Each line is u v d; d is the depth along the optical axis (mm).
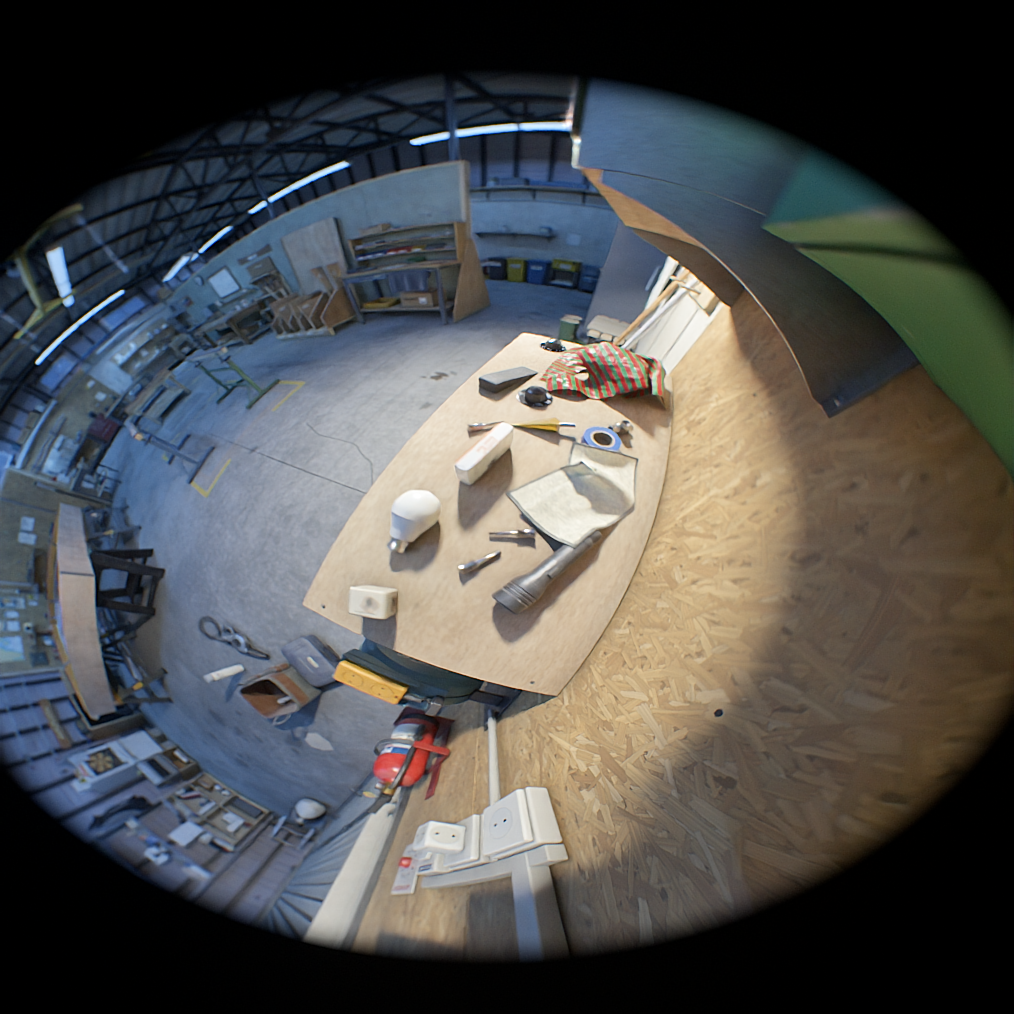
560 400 412
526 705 318
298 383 1587
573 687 258
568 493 350
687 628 168
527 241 1559
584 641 296
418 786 274
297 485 1286
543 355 459
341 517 1229
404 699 349
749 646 96
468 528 342
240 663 926
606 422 399
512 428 319
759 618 103
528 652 292
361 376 1563
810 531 91
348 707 899
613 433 369
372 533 340
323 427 1410
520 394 411
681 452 340
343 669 335
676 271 356
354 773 664
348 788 567
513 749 219
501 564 328
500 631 302
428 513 297
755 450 170
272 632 1023
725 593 151
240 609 1050
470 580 322
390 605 284
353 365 1621
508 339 1708
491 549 334
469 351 1638
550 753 161
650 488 362
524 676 281
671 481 344
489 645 296
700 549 215
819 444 88
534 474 366
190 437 1486
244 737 651
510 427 320
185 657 860
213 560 1134
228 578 1105
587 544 306
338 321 1743
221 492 1282
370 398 1478
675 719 97
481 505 352
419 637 298
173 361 2343
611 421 400
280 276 1081
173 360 2295
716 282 132
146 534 1167
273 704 773
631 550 333
